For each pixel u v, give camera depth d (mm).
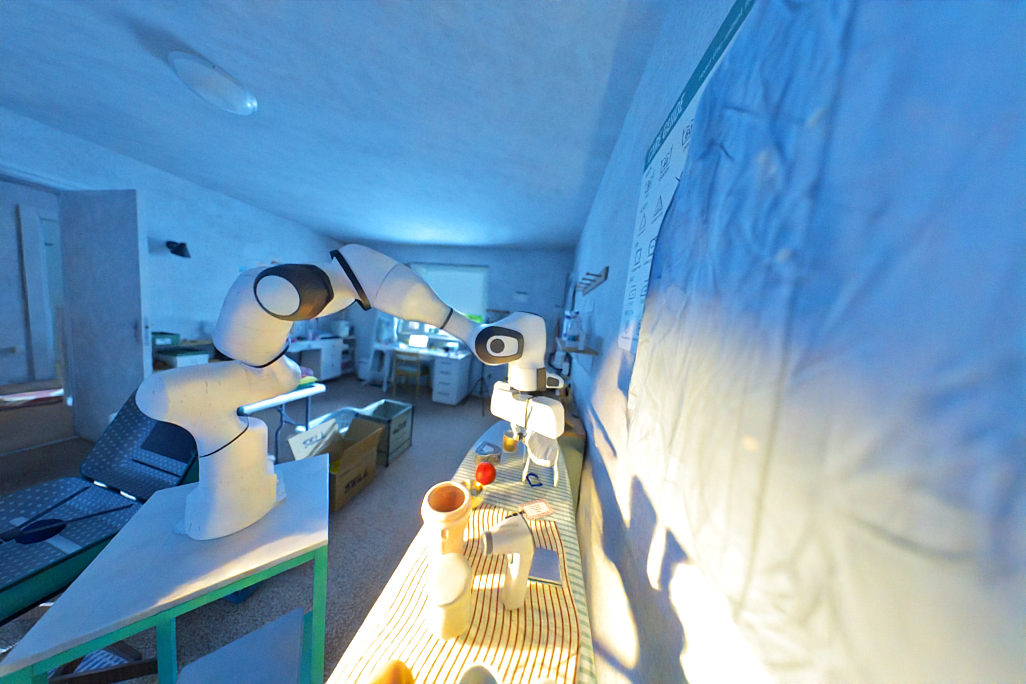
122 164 2045
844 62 152
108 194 1691
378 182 2079
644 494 555
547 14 832
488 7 828
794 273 166
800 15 187
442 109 1264
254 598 1050
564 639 367
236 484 532
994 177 95
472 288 3880
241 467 535
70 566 644
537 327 528
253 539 519
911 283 117
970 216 100
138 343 1740
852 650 120
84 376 1906
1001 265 91
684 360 290
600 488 898
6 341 2763
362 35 953
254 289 389
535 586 437
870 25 141
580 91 1094
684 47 624
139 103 1433
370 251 457
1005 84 95
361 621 1008
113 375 1827
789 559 157
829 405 145
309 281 402
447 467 2064
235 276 2857
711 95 285
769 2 219
